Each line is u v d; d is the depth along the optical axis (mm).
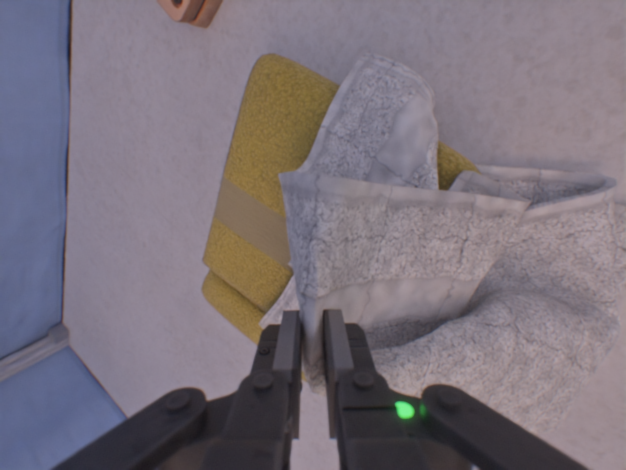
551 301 177
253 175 236
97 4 350
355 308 137
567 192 183
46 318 686
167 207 400
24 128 417
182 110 335
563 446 242
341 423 78
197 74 310
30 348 691
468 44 196
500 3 183
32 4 351
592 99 176
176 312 466
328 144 193
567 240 179
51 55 394
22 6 347
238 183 246
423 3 201
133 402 658
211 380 475
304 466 421
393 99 170
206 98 313
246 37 271
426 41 206
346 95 184
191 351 479
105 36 359
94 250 537
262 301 275
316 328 108
